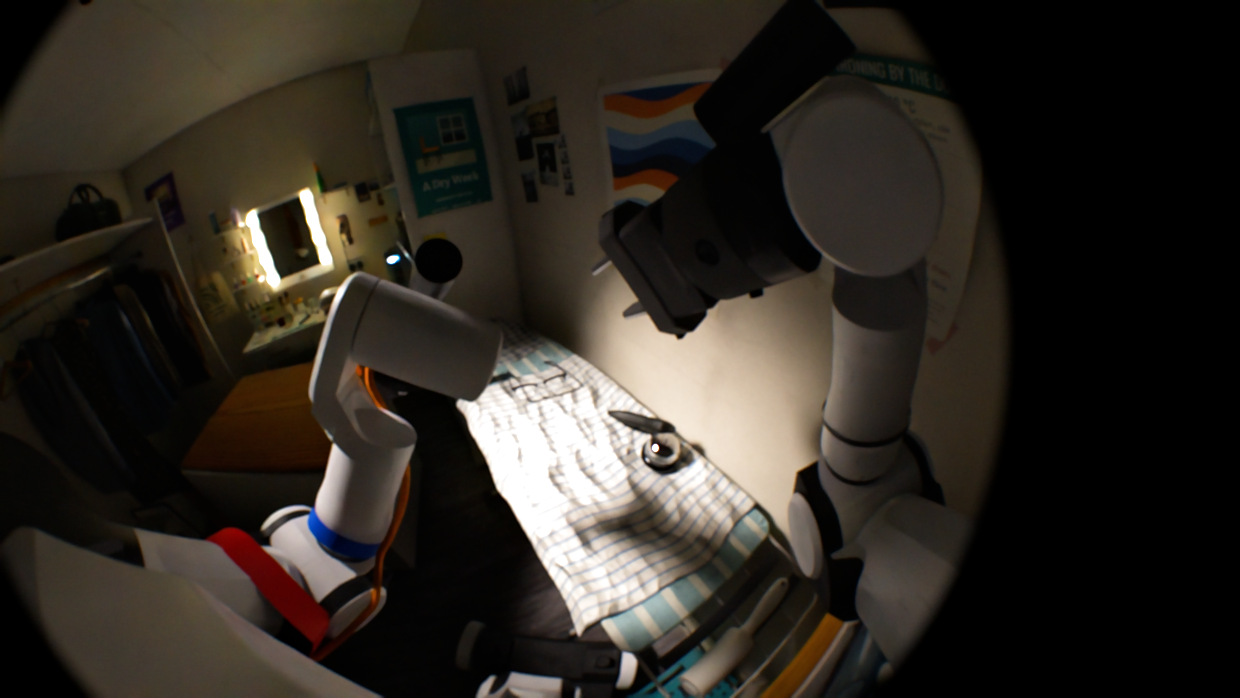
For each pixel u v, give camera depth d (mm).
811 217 66
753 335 396
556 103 628
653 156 457
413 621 932
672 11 254
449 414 2023
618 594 340
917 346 51
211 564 131
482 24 704
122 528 86
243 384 1253
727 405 482
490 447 661
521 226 1072
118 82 405
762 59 62
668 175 447
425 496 1502
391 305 204
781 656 262
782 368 351
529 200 944
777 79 63
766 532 325
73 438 459
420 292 245
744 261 122
